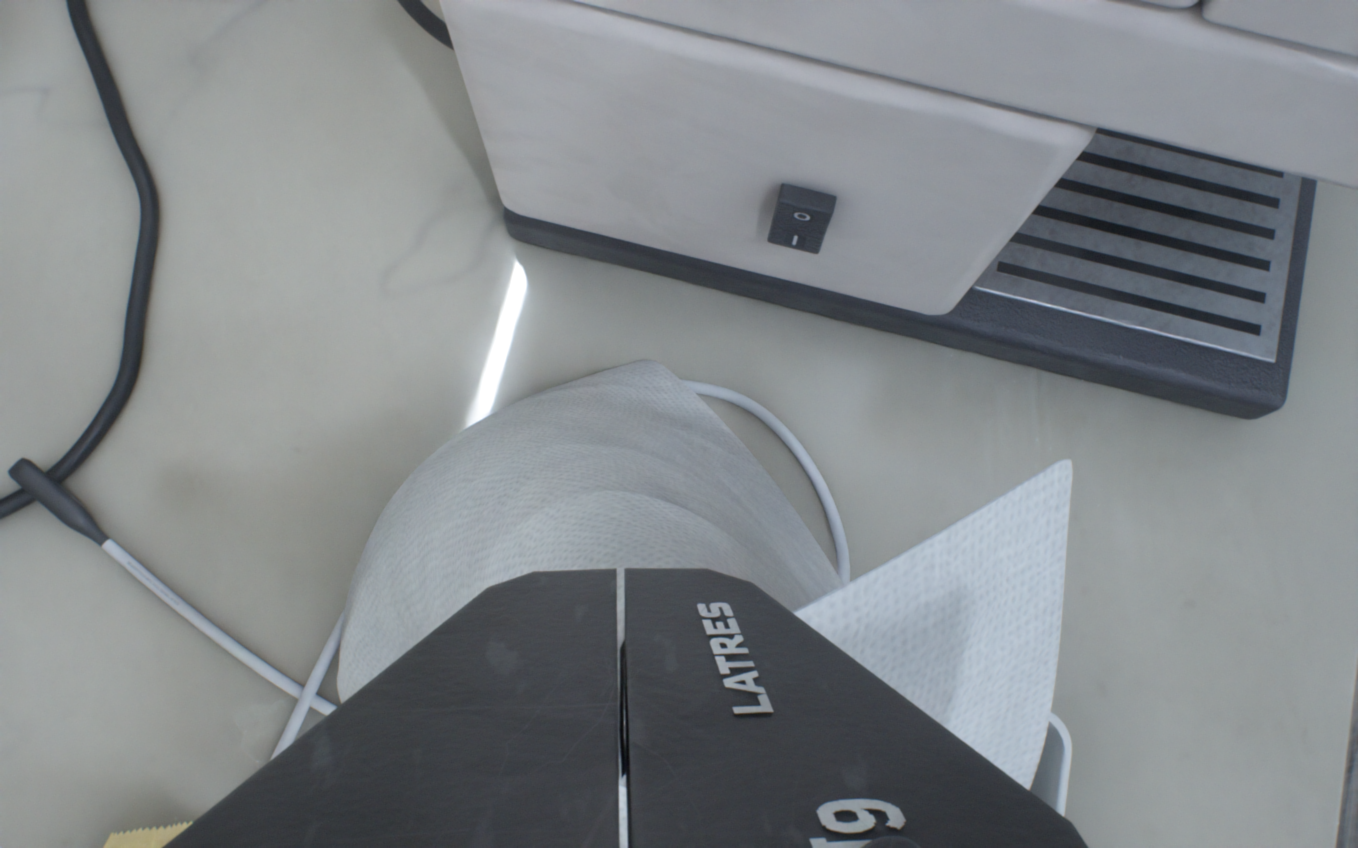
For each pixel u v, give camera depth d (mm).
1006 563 211
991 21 240
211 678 412
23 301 438
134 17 463
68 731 407
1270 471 441
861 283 398
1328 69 230
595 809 95
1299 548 435
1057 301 420
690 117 312
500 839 91
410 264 446
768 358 443
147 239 438
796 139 310
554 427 322
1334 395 448
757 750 104
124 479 426
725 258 407
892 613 190
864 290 404
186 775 406
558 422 333
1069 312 420
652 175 354
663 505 231
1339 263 459
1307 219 433
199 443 429
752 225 373
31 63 458
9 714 408
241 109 457
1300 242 430
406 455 431
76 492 424
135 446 428
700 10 262
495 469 284
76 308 438
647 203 376
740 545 238
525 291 445
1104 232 426
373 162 454
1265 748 420
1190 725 420
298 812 95
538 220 423
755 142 317
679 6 262
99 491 424
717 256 407
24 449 427
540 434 310
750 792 98
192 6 465
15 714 408
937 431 440
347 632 395
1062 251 424
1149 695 422
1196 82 243
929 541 191
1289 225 429
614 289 447
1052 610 228
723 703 113
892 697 115
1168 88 247
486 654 123
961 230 339
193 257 444
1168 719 421
